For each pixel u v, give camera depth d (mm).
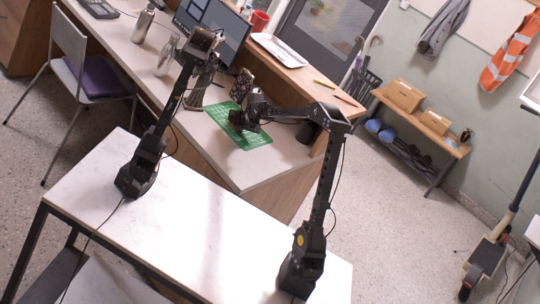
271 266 1604
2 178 2388
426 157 4036
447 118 4133
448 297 2997
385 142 4136
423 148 4250
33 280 2021
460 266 3315
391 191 3774
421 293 2924
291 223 2977
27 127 2755
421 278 3040
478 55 3996
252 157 2083
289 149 2259
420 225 3538
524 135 3786
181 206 1667
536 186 3733
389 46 4450
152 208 1606
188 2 2610
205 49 1561
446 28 4002
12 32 2984
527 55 3784
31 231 1510
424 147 4245
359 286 2759
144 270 1434
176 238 1540
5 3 3045
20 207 2290
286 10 5342
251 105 2025
